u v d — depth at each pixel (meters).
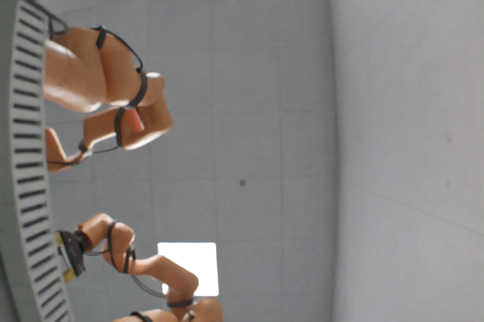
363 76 1.925
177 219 2.652
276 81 2.565
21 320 0.186
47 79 0.338
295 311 2.721
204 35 2.533
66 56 0.371
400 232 1.478
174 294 0.816
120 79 0.552
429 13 1.073
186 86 2.566
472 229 0.900
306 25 2.526
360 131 2.051
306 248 2.673
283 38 2.536
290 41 2.538
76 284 2.707
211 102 2.577
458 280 0.952
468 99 0.909
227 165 2.617
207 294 2.706
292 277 2.694
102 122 0.760
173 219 2.652
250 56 2.548
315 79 2.563
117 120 0.768
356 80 2.062
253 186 2.630
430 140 1.191
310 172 2.623
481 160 0.859
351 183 2.275
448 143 1.058
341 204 2.534
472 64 0.860
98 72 0.477
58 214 2.653
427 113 1.202
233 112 2.586
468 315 0.854
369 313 1.823
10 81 0.172
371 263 1.855
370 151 1.888
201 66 2.553
